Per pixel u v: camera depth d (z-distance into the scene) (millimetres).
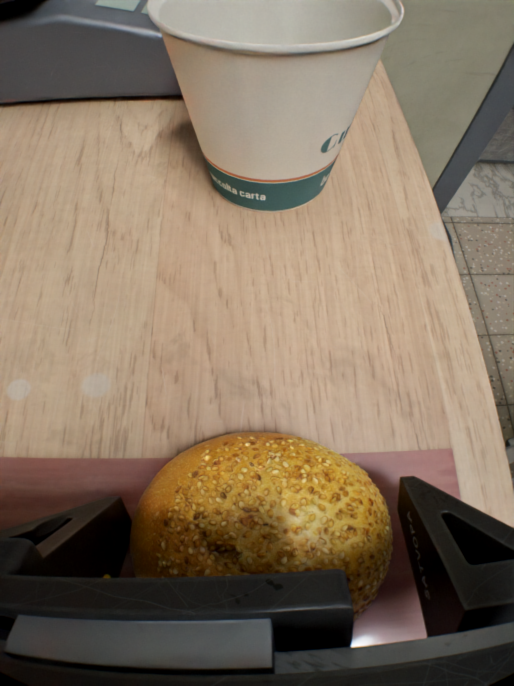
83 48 187
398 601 118
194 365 155
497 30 587
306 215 187
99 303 166
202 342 159
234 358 156
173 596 57
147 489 118
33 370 154
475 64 662
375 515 106
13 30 173
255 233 182
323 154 154
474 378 152
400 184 196
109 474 136
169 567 97
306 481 105
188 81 124
